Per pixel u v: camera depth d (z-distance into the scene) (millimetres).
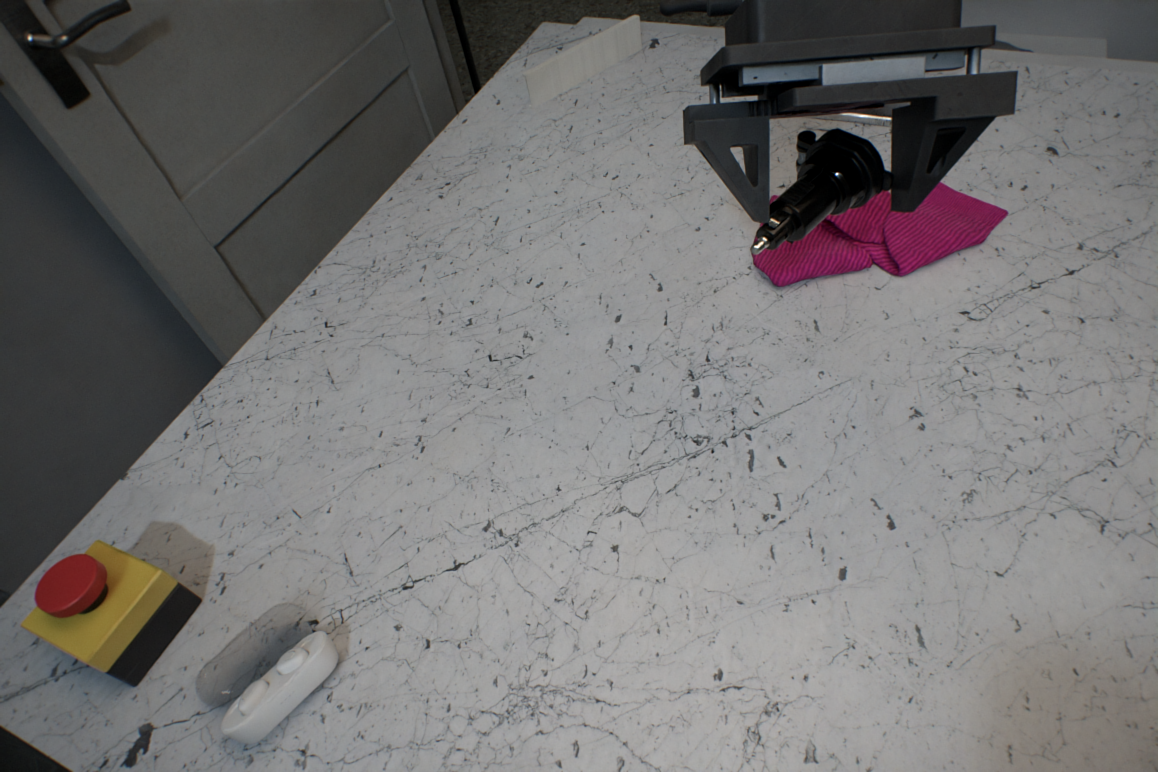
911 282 657
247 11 1274
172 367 1589
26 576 1397
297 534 571
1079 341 594
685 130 347
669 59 955
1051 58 854
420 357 674
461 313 704
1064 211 689
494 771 447
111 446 1499
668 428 590
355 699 485
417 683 487
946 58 291
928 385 585
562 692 472
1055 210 692
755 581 502
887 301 646
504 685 479
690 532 531
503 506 564
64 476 1422
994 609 471
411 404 640
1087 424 546
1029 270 648
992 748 422
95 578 478
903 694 446
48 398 1361
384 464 603
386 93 1632
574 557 530
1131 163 719
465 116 929
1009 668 448
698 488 553
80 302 1376
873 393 587
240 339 1418
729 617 489
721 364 625
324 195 1541
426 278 743
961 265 662
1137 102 778
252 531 578
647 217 760
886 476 539
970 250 673
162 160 1202
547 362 651
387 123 1658
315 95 1436
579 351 655
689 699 459
